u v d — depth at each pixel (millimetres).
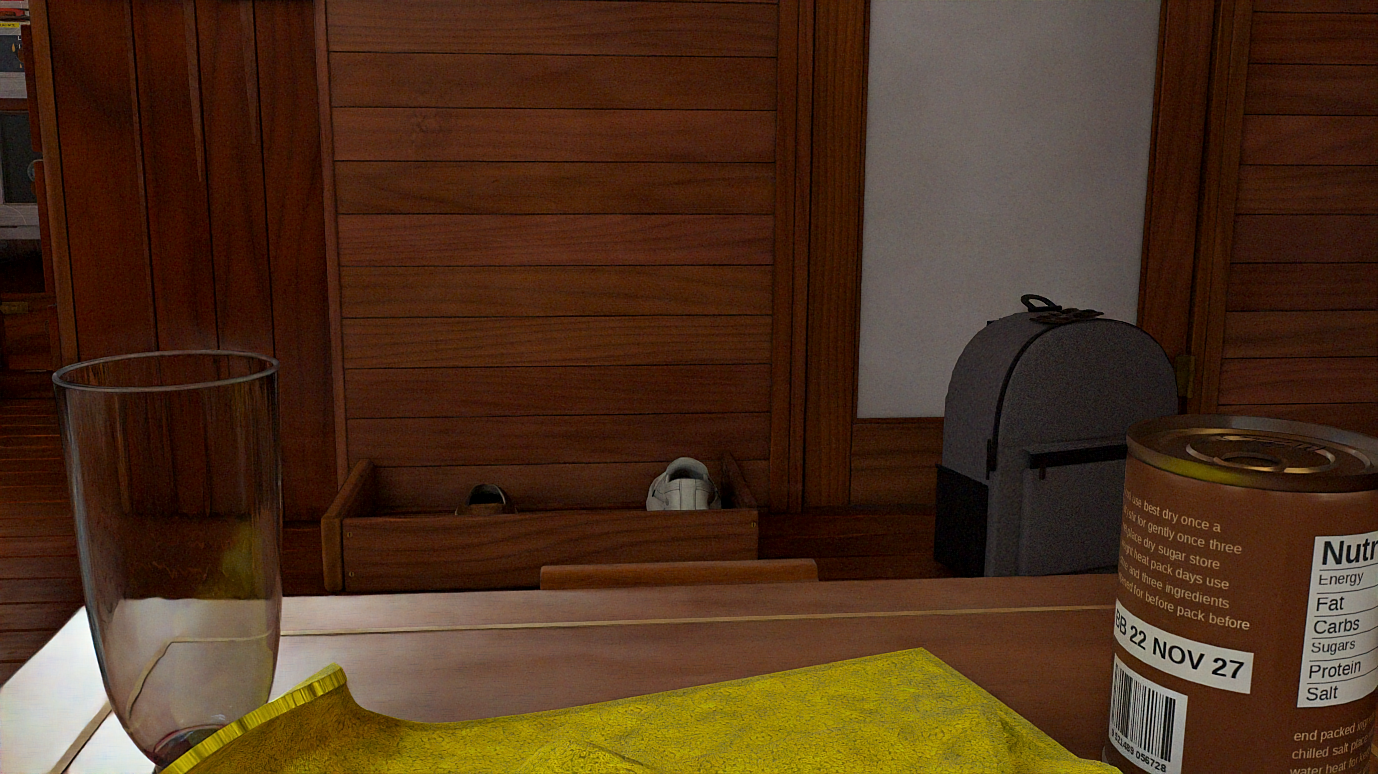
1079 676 489
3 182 3041
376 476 2234
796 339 2251
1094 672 493
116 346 2147
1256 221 2305
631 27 2127
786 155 2185
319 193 2131
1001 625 540
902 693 464
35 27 2040
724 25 2142
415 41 2097
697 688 467
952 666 498
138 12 2047
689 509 1972
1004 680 485
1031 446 1867
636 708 450
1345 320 2361
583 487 2276
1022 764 403
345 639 520
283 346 2175
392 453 2229
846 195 2222
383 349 2191
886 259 2262
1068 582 592
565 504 2236
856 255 2246
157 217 2112
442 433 2231
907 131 2221
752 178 2198
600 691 473
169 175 2101
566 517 1912
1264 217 2305
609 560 1932
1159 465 375
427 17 2091
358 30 2084
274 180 2119
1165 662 379
